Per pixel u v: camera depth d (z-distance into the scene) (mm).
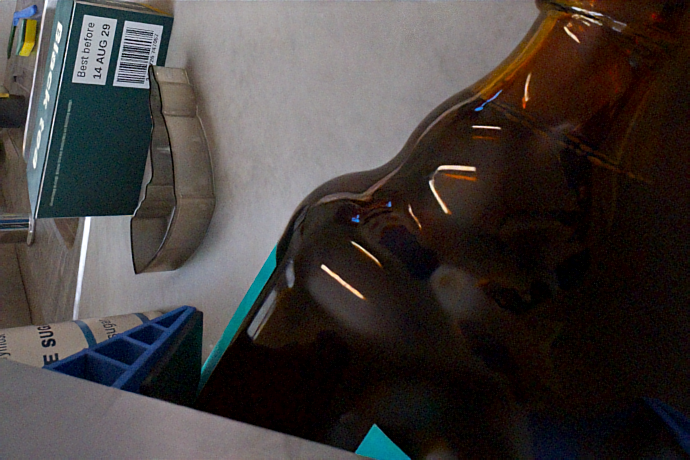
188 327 108
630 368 99
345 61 187
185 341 104
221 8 289
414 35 160
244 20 263
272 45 234
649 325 97
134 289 343
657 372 95
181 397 101
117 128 348
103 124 343
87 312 433
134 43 345
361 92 177
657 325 96
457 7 147
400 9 167
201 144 274
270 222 214
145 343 104
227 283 237
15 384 50
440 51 150
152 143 292
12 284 741
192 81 310
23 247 803
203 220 256
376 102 170
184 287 276
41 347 245
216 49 287
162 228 307
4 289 723
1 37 1862
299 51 215
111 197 352
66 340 253
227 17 281
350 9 189
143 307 324
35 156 364
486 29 138
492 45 136
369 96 174
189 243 261
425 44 156
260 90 238
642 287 99
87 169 342
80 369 90
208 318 248
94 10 331
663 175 99
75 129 335
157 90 309
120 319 280
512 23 132
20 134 1114
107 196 351
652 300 97
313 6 211
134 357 96
